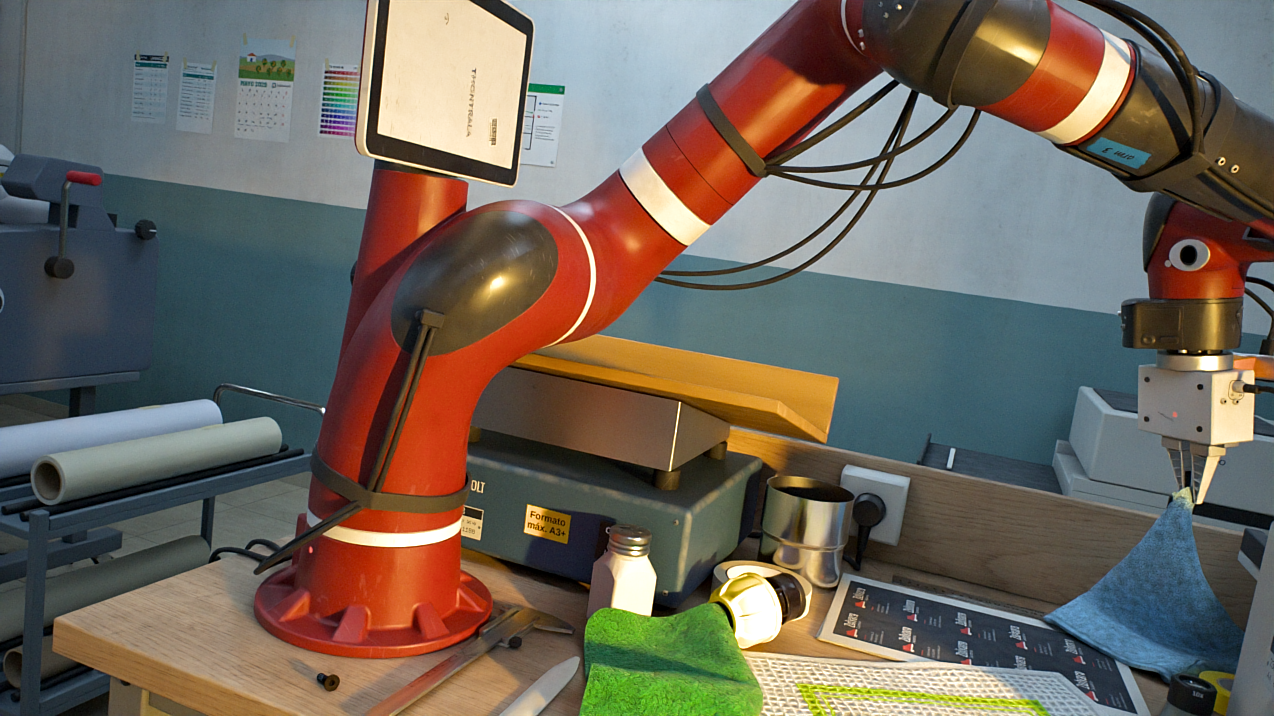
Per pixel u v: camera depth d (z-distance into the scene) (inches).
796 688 30.18
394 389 28.09
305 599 30.09
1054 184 107.25
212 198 155.66
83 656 28.12
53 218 95.53
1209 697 30.53
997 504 43.13
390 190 29.21
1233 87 99.94
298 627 29.20
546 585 36.43
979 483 43.36
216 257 156.28
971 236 111.07
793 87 32.58
